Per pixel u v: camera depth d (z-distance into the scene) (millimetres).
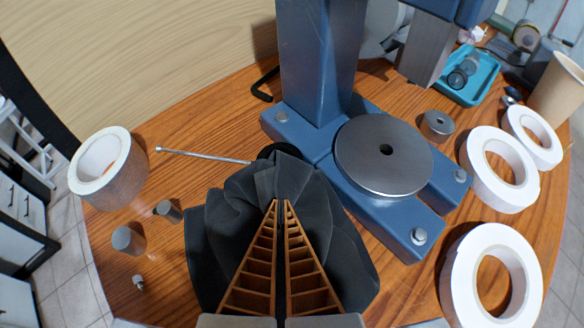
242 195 235
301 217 216
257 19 369
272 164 210
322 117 257
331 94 239
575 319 556
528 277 162
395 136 248
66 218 1017
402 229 198
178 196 259
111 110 288
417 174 219
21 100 170
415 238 189
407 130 254
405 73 154
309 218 214
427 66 137
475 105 354
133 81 289
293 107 284
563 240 855
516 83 411
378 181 215
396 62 328
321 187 234
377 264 212
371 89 371
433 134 293
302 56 212
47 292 735
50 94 203
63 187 1145
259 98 359
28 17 129
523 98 377
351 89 261
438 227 197
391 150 242
